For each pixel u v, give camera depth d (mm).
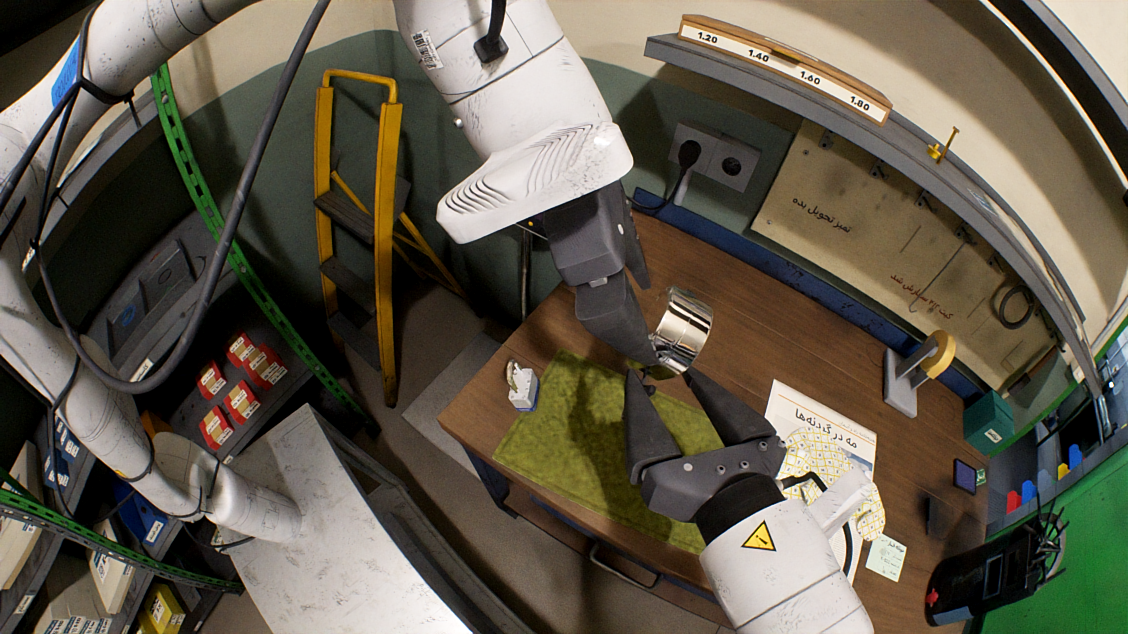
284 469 542
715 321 690
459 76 140
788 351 663
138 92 326
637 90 693
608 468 495
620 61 666
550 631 946
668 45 401
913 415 568
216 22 79
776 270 775
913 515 448
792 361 648
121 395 146
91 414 94
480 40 126
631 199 845
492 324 1696
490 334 1661
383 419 1345
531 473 480
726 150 634
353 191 1218
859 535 436
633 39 619
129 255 506
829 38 428
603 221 191
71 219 239
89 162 156
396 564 486
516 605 992
